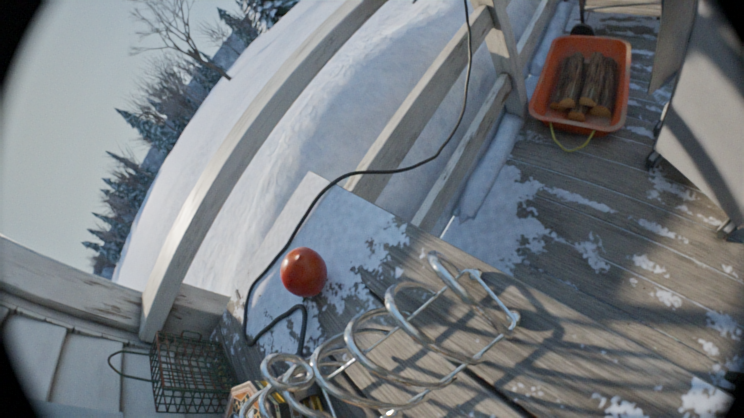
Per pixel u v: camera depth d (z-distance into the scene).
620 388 0.113
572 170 0.887
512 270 0.880
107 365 0.241
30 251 0.247
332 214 0.365
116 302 0.338
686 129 0.450
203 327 0.433
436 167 1.014
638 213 0.669
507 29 0.758
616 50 0.871
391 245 0.284
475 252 0.995
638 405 0.099
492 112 0.915
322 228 0.364
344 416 0.217
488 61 1.041
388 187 0.959
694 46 0.293
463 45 0.673
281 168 0.982
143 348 0.329
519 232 0.924
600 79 0.853
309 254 0.268
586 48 0.990
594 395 0.121
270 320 0.343
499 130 1.122
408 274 0.256
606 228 0.728
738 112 0.261
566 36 1.028
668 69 0.485
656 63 0.454
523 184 0.994
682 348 0.423
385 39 1.000
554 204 0.883
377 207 0.321
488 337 0.186
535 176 0.976
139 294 0.407
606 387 0.119
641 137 0.740
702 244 0.484
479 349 0.186
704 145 0.408
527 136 1.074
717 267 0.427
